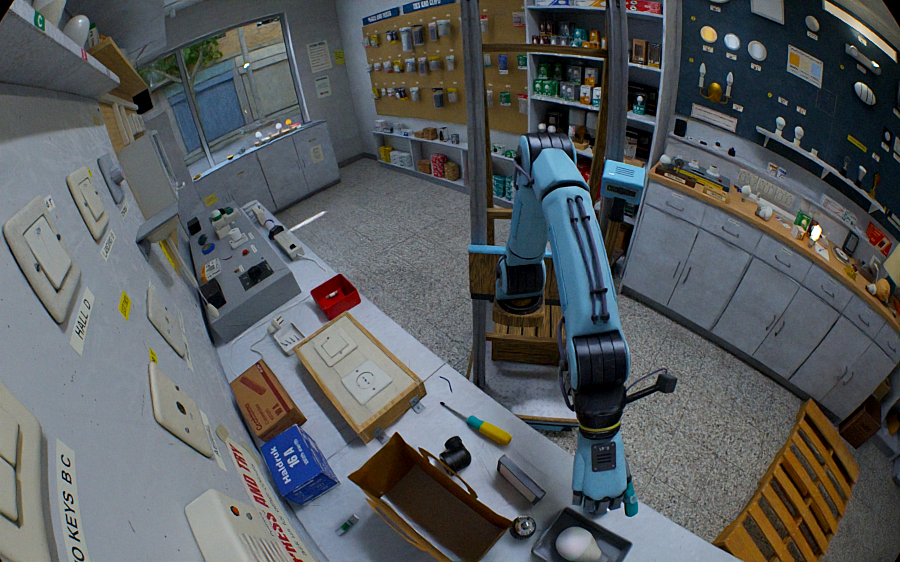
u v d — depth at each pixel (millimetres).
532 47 741
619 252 1995
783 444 1002
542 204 482
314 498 503
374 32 2841
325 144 3479
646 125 1696
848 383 761
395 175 3853
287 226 3220
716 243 1318
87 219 181
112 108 470
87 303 149
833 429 804
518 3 1713
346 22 3035
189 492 160
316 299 861
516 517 468
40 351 71
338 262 2608
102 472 82
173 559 87
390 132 3577
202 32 2052
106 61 289
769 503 753
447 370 718
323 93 3595
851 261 761
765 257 1110
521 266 881
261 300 867
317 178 3627
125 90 631
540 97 1832
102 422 108
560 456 542
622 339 371
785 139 974
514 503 488
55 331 93
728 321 1441
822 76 537
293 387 710
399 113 3415
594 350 366
